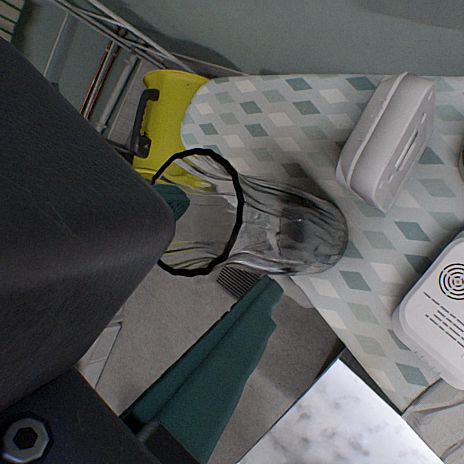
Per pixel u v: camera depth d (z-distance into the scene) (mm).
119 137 1831
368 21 544
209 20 918
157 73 1204
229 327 82
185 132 443
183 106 1198
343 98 333
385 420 416
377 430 420
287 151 362
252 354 78
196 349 66
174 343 1565
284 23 717
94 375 1774
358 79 326
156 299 1648
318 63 853
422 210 287
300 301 980
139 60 1689
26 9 1186
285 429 488
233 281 1419
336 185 331
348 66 774
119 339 1773
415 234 288
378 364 294
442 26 454
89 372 1725
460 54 493
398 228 297
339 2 532
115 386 1767
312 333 1225
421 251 284
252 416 1320
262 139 380
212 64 1436
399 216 297
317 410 466
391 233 300
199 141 429
